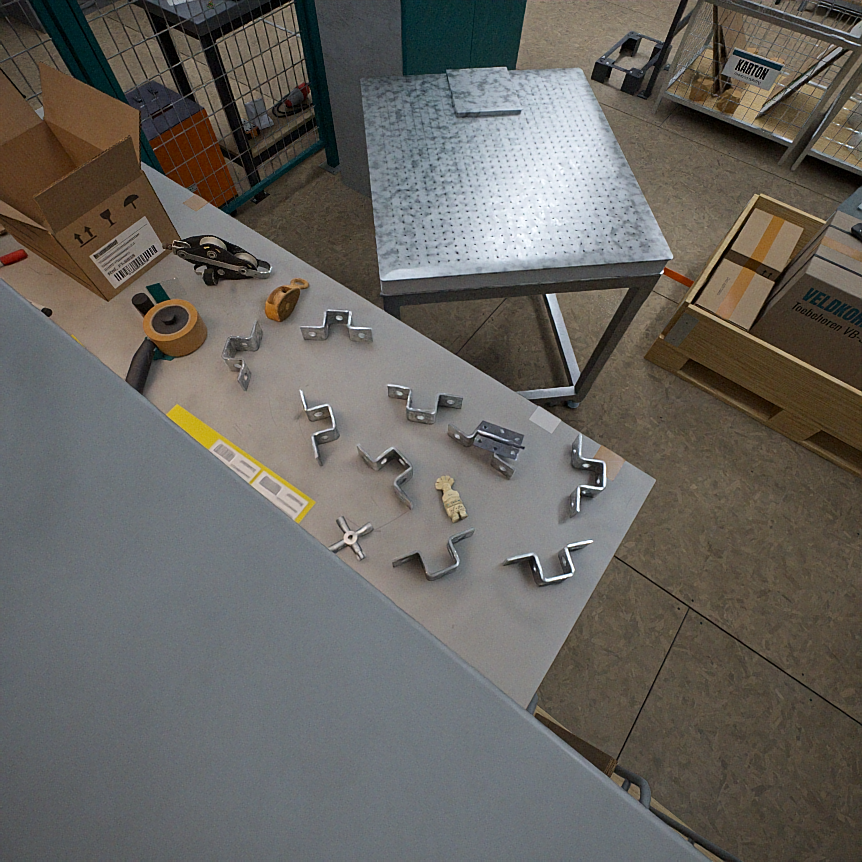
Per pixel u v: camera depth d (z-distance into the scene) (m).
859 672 1.486
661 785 1.348
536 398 1.789
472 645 0.687
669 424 1.876
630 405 1.912
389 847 0.105
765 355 1.660
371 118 1.440
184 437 0.149
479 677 0.120
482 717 0.116
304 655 0.122
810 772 1.366
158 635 0.123
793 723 1.421
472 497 0.788
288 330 0.937
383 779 0.110
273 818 0.107
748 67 2.403
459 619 0.702
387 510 0.775
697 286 1.754
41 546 0.133
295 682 0.119
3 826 0.105
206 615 0.126
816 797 1.339
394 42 1.719
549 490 0.795
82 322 0.938
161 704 0.116
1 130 0.917
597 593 1.584
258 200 2.417
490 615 0.705
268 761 0.111
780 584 1.605
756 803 1.331
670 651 1.507
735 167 2.609
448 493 0.771
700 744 1.394
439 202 1.274
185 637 0.123
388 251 1.189
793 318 1.704
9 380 0.157
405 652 0.123
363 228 2.345
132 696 0.117
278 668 0.120
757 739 1.401
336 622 0.125
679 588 1.595
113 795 0.108
